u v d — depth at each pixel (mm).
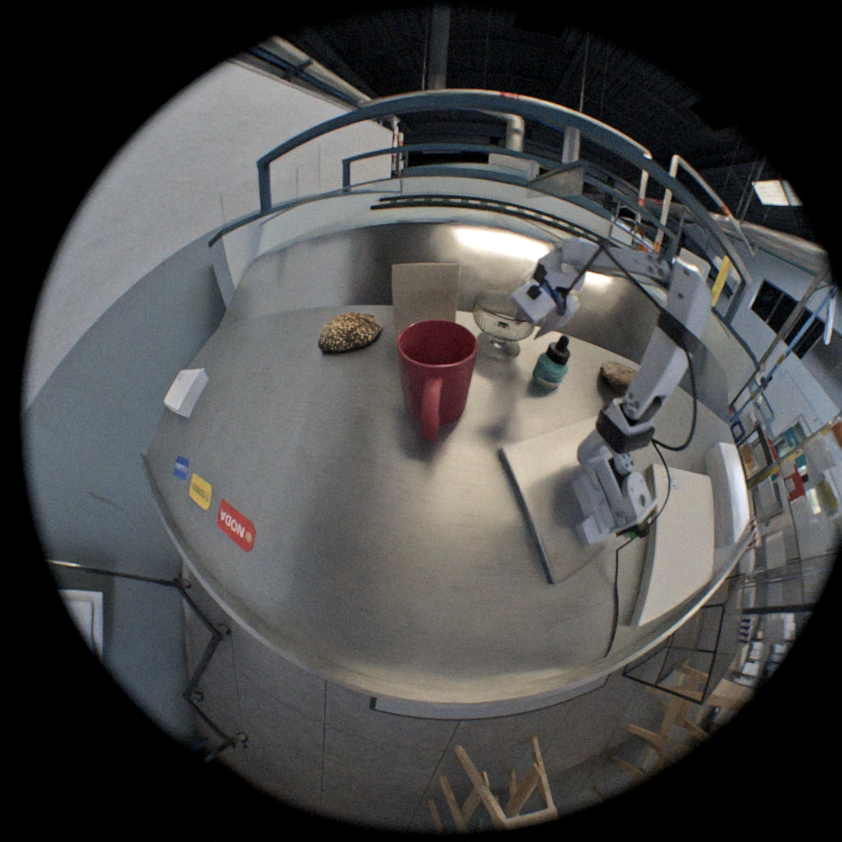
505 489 240
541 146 1355
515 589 175
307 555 182
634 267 86
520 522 218
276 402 294
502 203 1169
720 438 285
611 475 169
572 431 267
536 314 195
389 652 124
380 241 464
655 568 134
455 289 283
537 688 65
